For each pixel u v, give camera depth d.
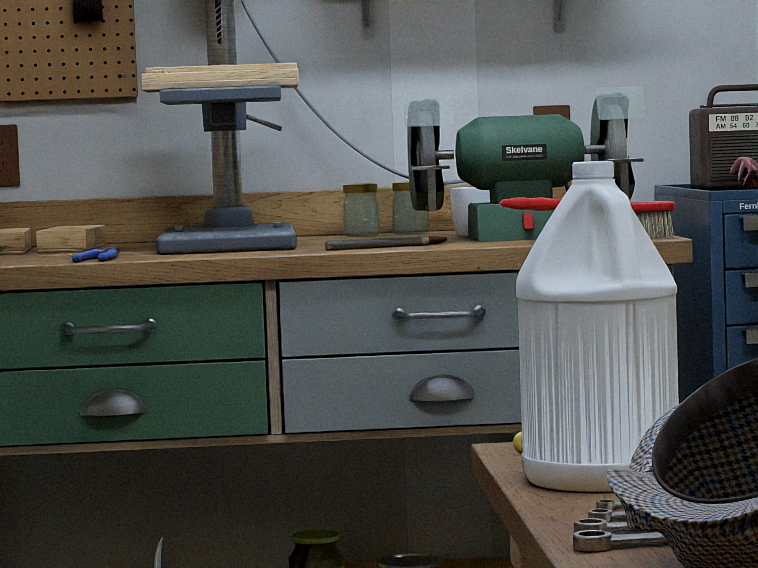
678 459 1.553
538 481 1.873
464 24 3.674
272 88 3.234
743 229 3.265
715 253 3.265
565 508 1.772
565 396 1.837
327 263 3.087
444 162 3.690
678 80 3.707
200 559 3.717
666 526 1.356
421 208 3.304
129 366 3.086
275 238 3.222
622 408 1.829
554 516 1.737
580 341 1.827
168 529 3.709
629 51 3.697
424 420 3.121
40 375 3.078
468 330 3.114
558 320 1.835
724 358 3.278
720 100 3.715
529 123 3.295
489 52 3.681
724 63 3.710
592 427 1.831
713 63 3.709
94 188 3.655
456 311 3.070
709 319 3.292
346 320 3.101
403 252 3.093
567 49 3.690
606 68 3.697
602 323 1.822
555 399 1.844
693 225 3.386
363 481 3.725
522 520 1.737
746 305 3.274
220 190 3.497
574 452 1.838
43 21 3.603
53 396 3.082
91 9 3.580
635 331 1.828
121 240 3.642
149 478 3.700
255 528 3.719
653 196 3.720
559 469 1.846
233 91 3.231
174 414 3.095
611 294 1.819
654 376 1.841
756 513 1.274
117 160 3.654
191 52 3.648
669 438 1.487
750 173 3.389
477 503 3.741
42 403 3.082
